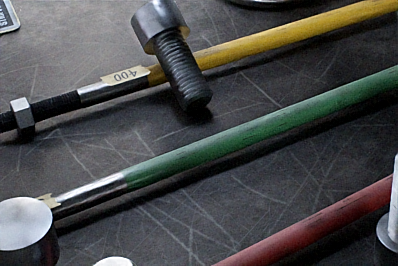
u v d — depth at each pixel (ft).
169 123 1.651
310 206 1.459
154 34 1.657
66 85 1.765
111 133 1.637
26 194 1.519
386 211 1.440
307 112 1.588
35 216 1.165
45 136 1.641
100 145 1.612
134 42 1.873
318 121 1.632
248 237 1.412
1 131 1.623
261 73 1.760
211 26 1.906
